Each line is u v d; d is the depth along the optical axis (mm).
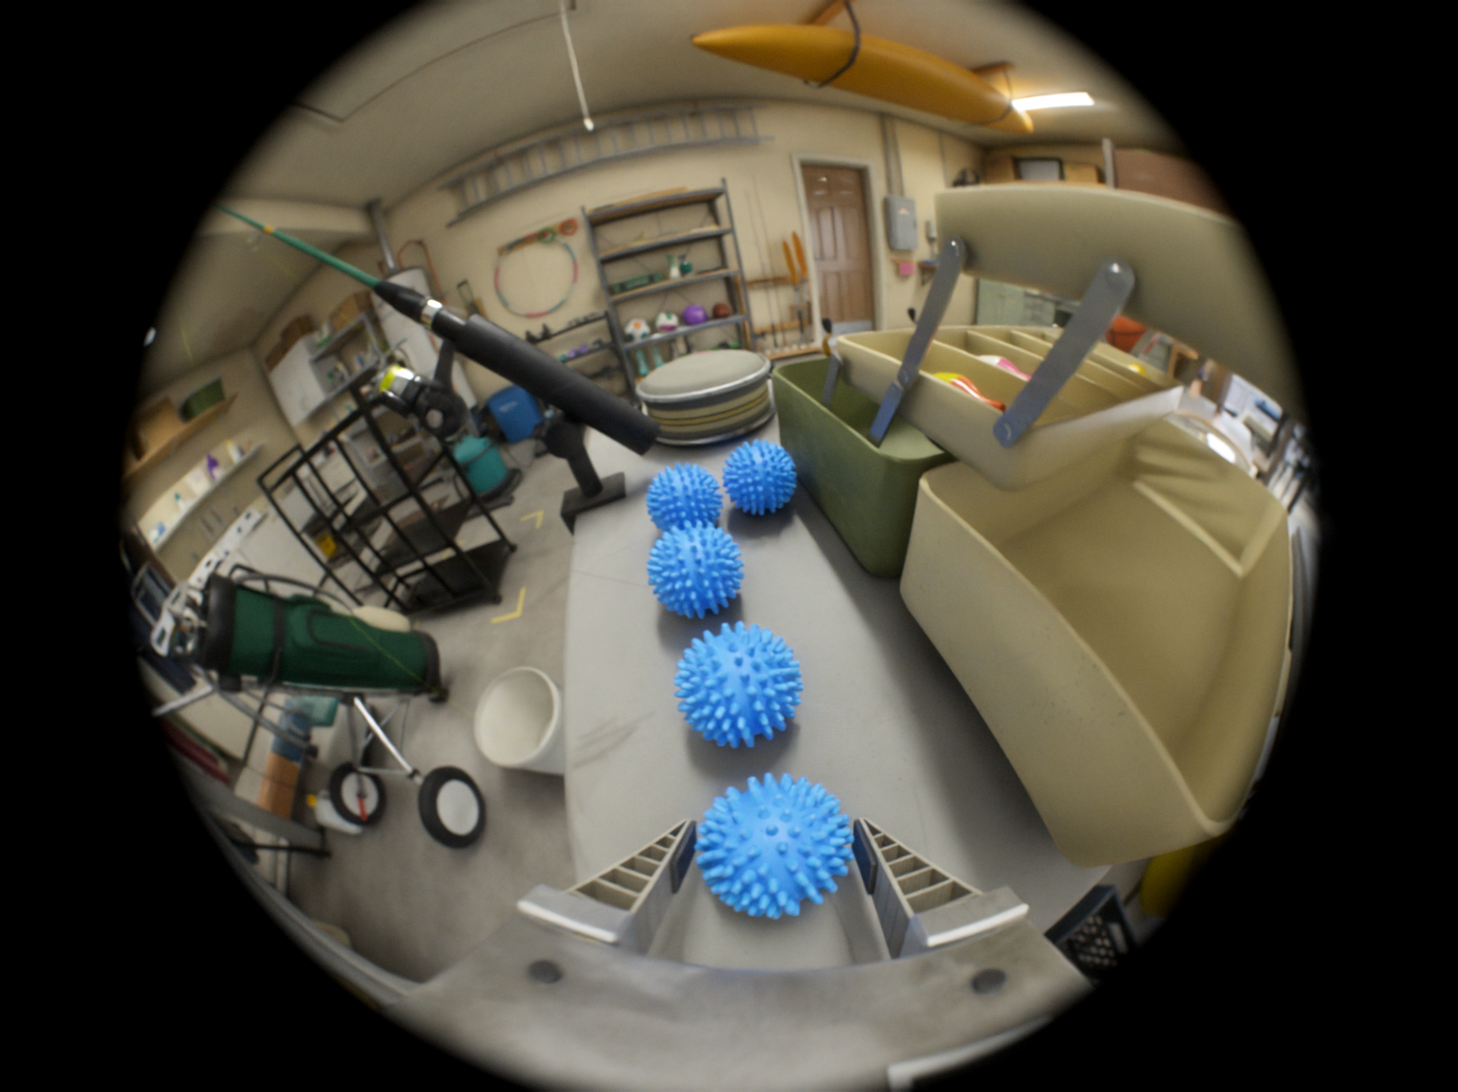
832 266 2894
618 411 310
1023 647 89
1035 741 79
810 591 230
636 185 1982
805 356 3102
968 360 158
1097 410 87
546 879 497
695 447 419
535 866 523
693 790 144
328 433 659
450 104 608
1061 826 54
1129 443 186
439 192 1422
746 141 1808
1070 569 158
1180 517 135
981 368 150
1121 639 107
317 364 1606
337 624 532
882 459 166
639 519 329
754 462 262
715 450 403
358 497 2290
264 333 1144
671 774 153
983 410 102
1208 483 98
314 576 1727
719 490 340
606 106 1347
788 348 3110
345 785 466
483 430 344
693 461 393
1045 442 88
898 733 145
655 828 130
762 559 261
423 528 1217
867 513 199
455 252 1844
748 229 2444
